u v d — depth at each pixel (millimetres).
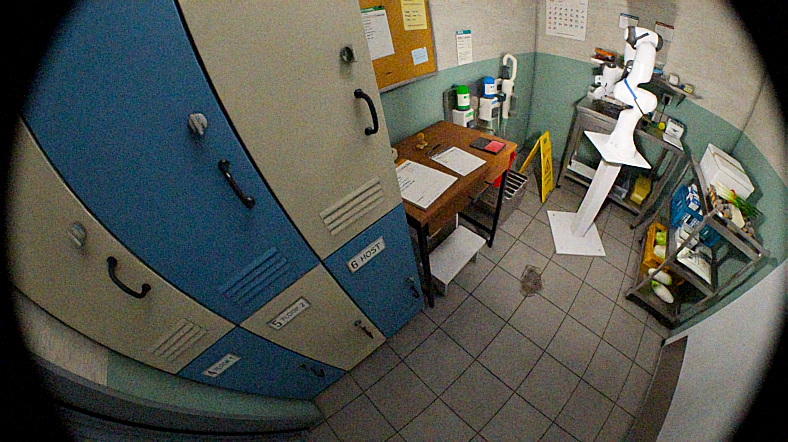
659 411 437
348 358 994
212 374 457
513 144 983
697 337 479
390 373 1126
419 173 916
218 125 272
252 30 227
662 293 821
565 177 1973
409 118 1120
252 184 362
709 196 508
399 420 932
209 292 380
